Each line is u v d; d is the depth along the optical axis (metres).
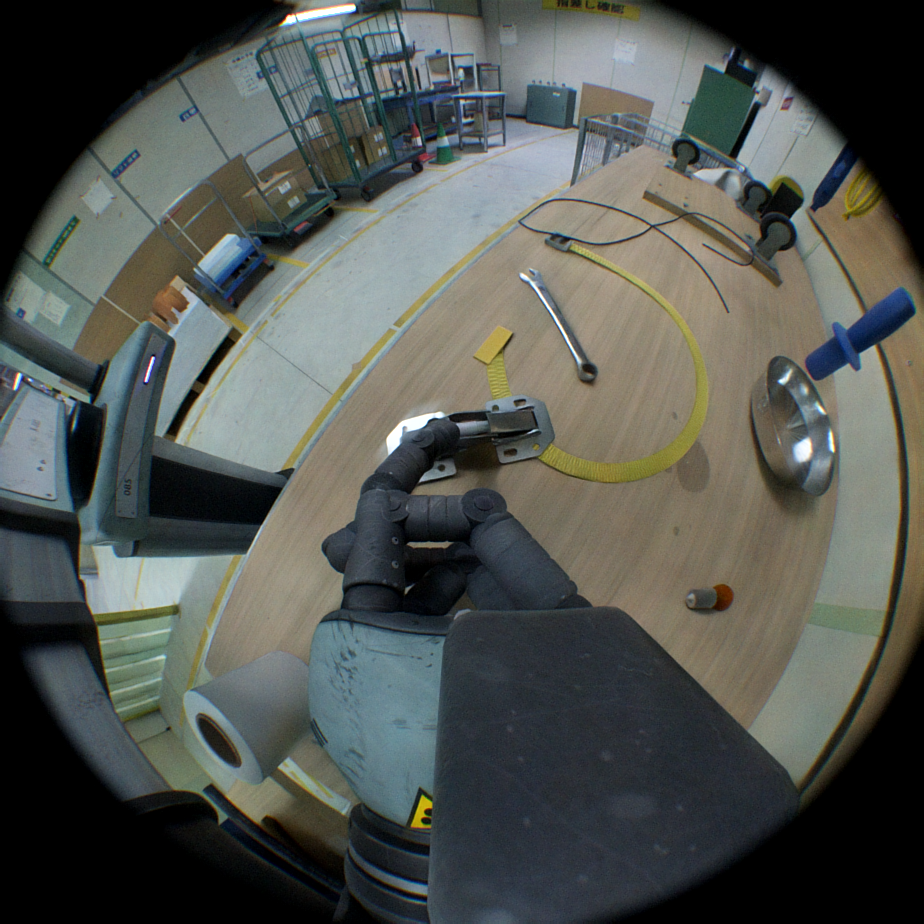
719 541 0.164
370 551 0.078
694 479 0.180
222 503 0.553
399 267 1.324
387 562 0.077
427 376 0.219
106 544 0.173
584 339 0.217
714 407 0.192
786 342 0.202
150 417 0.234
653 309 0.222
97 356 0.896
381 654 0.050
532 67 1.325
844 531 0.119
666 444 0.189
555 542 0.180
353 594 0.067
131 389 0.197
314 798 0.171
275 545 0.195
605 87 1.241
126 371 0.187
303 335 1.263
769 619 0.134
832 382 0.180
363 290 1.301
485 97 1.165
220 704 0.078
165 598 0.954
